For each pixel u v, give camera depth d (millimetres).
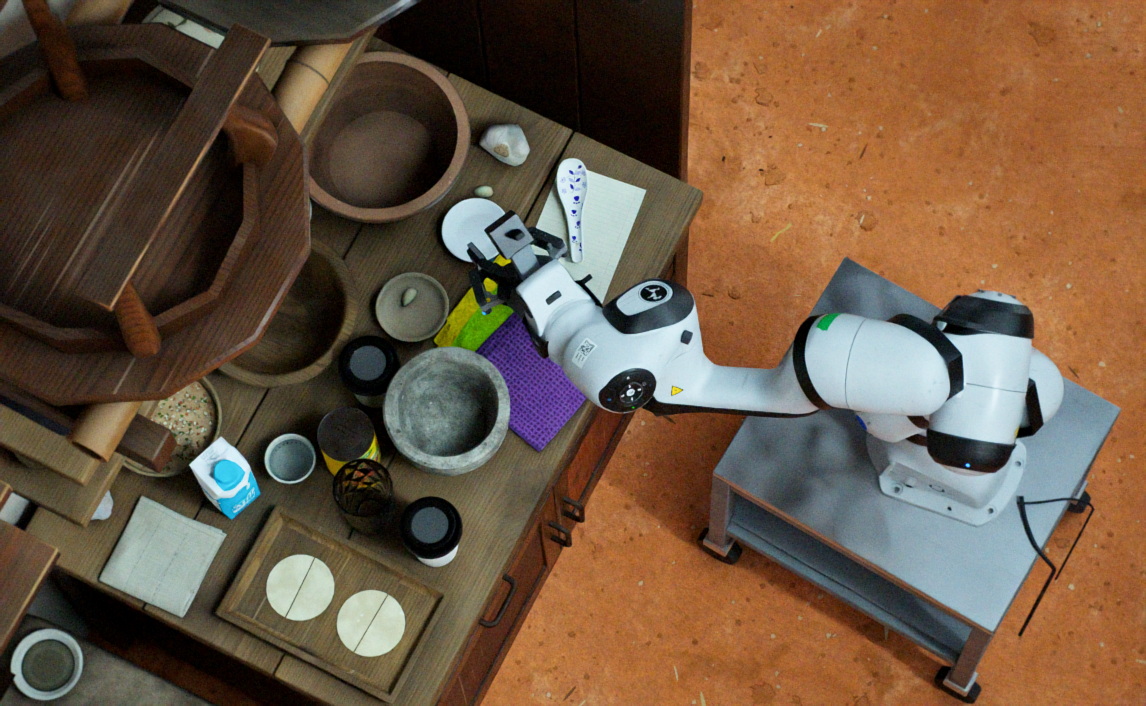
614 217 4055
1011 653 4478
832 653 4485
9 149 3067
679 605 4514
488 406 3916
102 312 3007
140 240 2753
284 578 3894
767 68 4794
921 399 3364
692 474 4580
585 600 4520
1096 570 4516
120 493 3948
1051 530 4056
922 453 3966
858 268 4183
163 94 3082
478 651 4179
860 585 4289
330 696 3853
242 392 3988
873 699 4461
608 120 4283
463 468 3840
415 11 4243
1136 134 4741
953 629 4266
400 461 3952
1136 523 4538
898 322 3416
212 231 3032
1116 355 4624
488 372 3862
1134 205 4703
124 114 3076
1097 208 4703
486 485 3938
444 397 3938
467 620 3881
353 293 3950
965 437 3414
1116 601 4500
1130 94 4764
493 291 4002
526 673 4487
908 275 4675
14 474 3604
